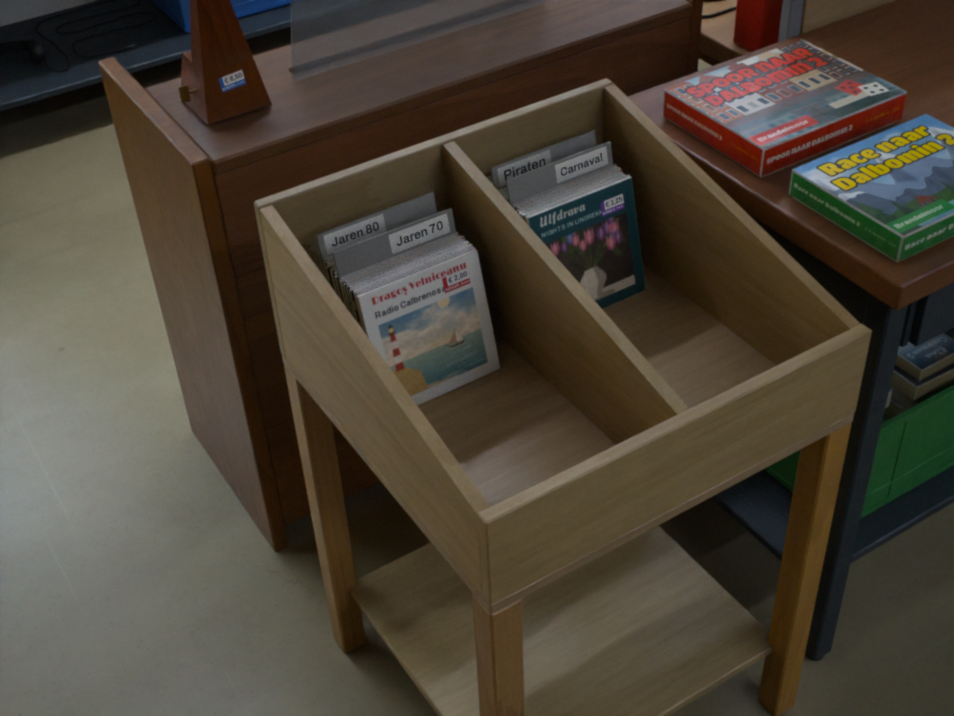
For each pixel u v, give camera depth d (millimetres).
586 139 1846
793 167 1790
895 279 1575
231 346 2069
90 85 3935
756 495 2214
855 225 1637
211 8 1866
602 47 2163
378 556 2378
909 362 2240
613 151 1901
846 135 1821
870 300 1681
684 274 1861
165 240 2192
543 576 1467
